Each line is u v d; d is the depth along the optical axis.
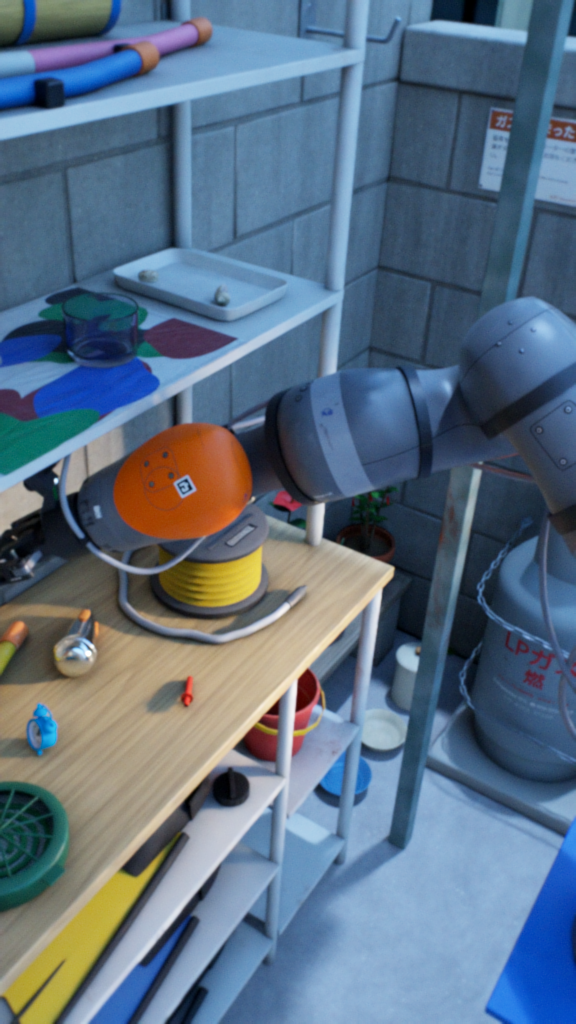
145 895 1.336
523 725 2.097
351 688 2.473
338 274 1.386
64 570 1.556
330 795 2.181
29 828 1.126
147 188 1.440
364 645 1.690
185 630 1.430
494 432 0.958
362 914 1.936
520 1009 1.000
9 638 1.372
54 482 1.111
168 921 1.325
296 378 2.051
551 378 0.882
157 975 1.471
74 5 1.100
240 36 1.257
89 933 1.290
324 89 1.763
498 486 2.296
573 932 1.068
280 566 1.597
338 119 1.278
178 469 1.034
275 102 1.647
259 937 1.785
